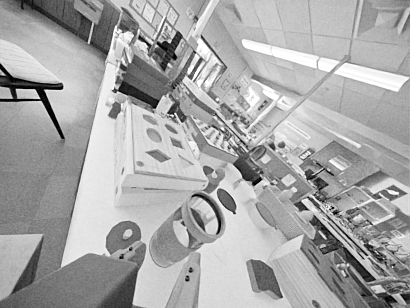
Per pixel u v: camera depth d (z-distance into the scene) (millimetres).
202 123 848
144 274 225
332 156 5209
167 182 310
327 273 362
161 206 342
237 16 3191
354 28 1660
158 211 327
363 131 3115
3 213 622
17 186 714
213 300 262
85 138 1204
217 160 736
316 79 3001
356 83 2303
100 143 364
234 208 552
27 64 744
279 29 2568
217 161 743
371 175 4613
